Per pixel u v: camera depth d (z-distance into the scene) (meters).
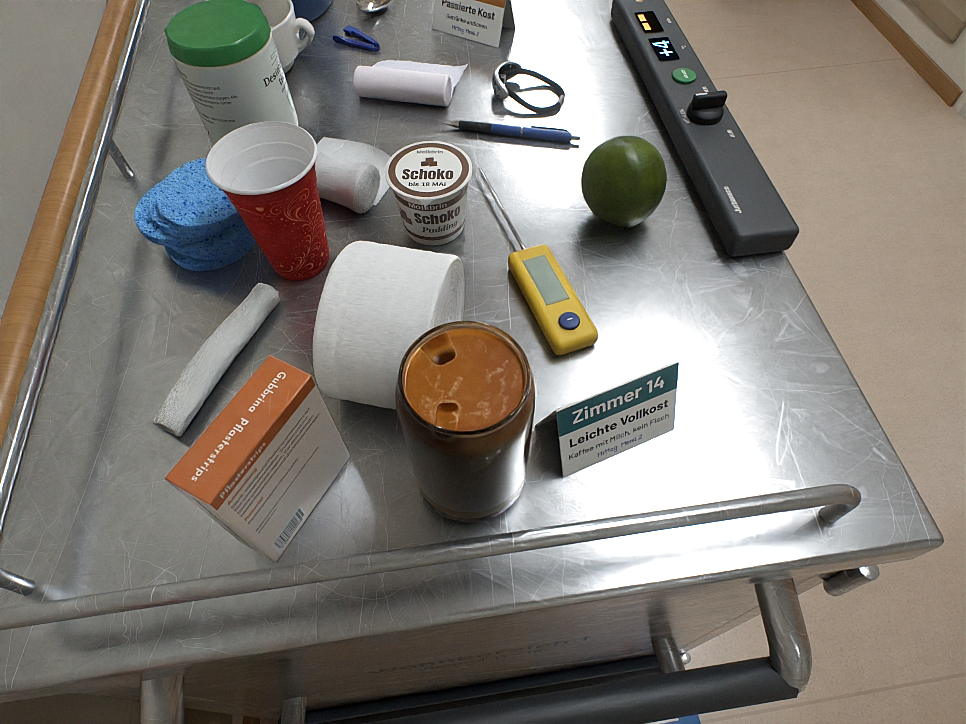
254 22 0.534
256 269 0.526
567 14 0.737
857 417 0.439
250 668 0.464
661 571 0.384
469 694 0.818
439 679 0.715
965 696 1.184
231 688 0.537
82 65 0.886
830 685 1.199
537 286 0.488
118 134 0.629
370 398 0.404
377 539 0.398
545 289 0.485
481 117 0.633
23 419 0.395
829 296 1.717
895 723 1.162
